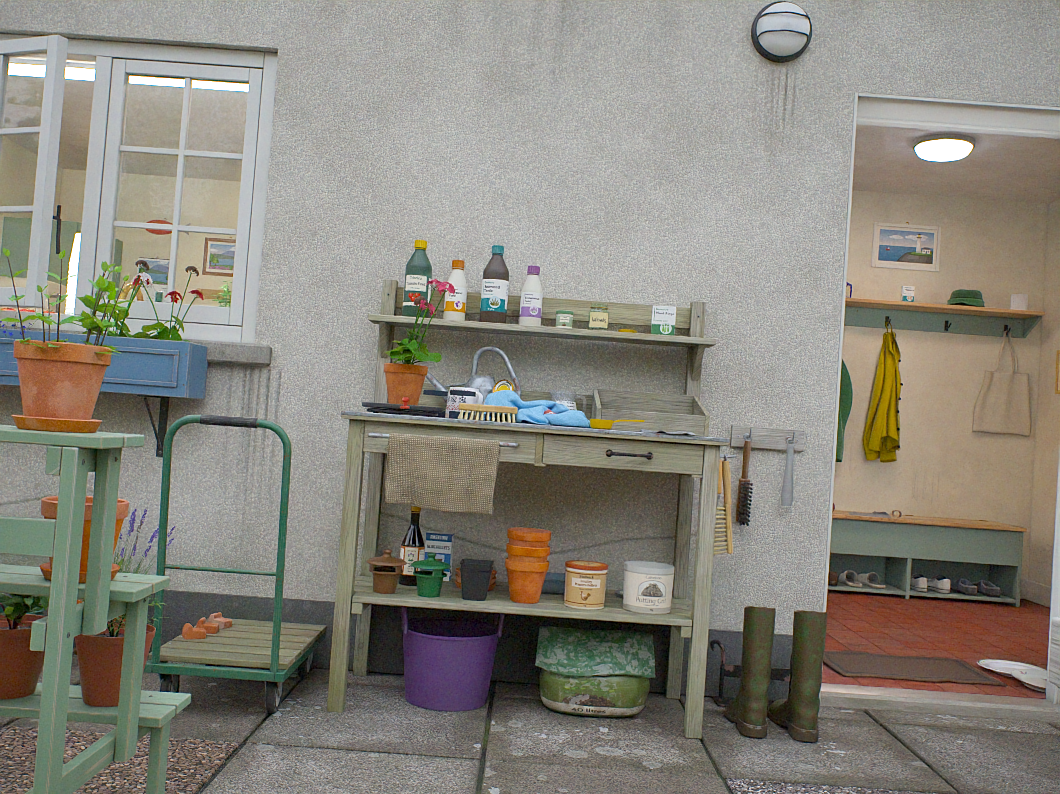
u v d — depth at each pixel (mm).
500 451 2884
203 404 3364
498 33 3405
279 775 2344
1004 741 3050
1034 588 6108
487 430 2886
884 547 5870
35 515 3351
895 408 6112
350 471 2878
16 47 3321
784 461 3359
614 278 3379
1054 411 6054
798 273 3380
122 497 3353
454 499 2793
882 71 3402
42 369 1421
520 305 3266
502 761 2564
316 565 3347
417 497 2803
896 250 6289
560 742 2737
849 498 6248
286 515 2704
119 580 1638
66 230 6560
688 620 2866
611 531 3351
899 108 3495
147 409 3219
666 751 2725
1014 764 2828
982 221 6305
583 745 2725
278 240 3382
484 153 3392
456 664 2935
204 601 3338
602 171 3390
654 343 3287
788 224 3385
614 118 3396
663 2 3409
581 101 3398
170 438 2694
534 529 3044
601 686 2971
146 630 1847
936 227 6287
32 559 3346
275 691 2773
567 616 2865
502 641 3335
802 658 2907
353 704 2948
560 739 2763
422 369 2970
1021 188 5993
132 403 3363
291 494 3354
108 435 1439
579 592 2915
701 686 2859
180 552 3348
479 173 3390
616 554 3349
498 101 3398
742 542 3350
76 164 7145
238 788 2247
